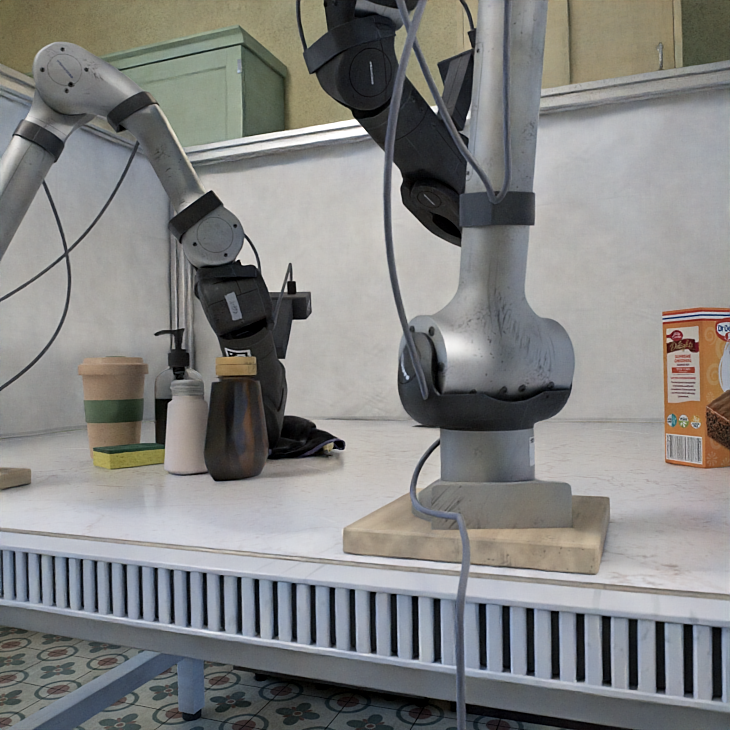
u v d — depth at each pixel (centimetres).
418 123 68.5
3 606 54.6
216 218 75.8
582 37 189.9
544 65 191.6
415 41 39.5
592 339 145.0
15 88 128.9
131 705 182.7
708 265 136.7
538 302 148.6
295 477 76.2
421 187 72.8
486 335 44.7
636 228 140.7
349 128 160.2
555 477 72.7
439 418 44.4
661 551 43.0
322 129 161.7
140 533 50.6
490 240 45.0
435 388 43.7
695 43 203.1
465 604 36.6
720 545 44.0
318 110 246.0
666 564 40.1
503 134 43.9
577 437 113.0
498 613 36.0
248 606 41.6
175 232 76.0
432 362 43.9
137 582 44.8
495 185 44.5
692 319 77.6
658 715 36.8
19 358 134.0
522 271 46.0
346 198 165.5
